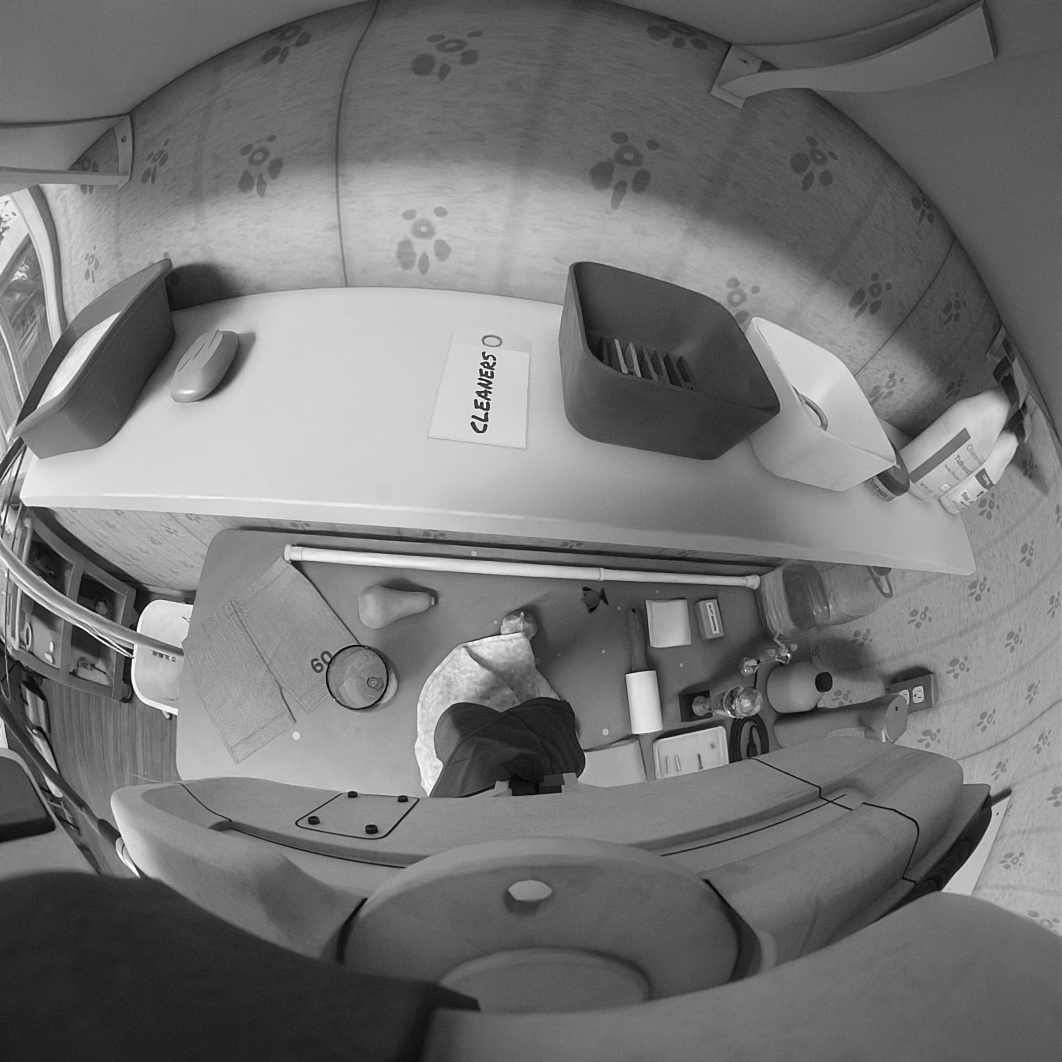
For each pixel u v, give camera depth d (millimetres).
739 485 233
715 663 671
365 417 201
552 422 223
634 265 245
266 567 591
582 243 230
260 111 69
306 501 175
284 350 214
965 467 226
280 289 242
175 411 180
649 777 566
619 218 209
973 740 281
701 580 710
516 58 85
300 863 51
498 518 192
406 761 517
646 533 208
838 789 58
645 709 566
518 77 104
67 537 663
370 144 144
